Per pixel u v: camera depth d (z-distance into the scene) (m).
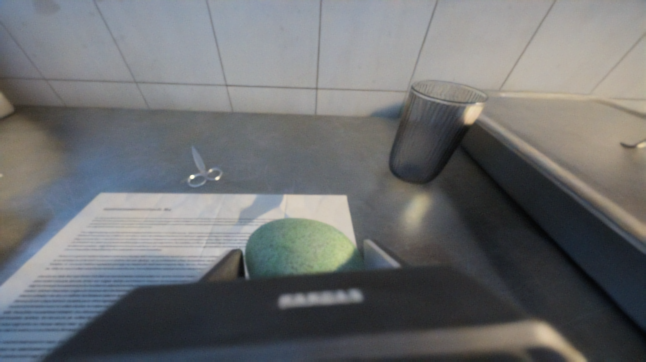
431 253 0.215
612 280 0.179
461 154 0.359
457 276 0.052
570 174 0.218
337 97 0.462
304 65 0.420
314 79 0.437
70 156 0.324
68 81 0.449
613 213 0.172
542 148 0.254
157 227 0.229
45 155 0.324
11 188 0.268
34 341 0.152
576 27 0.370
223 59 0.415
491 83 0.436
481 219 0.251
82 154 0.329
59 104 0.485
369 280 0.052
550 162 0.227
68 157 0.322
